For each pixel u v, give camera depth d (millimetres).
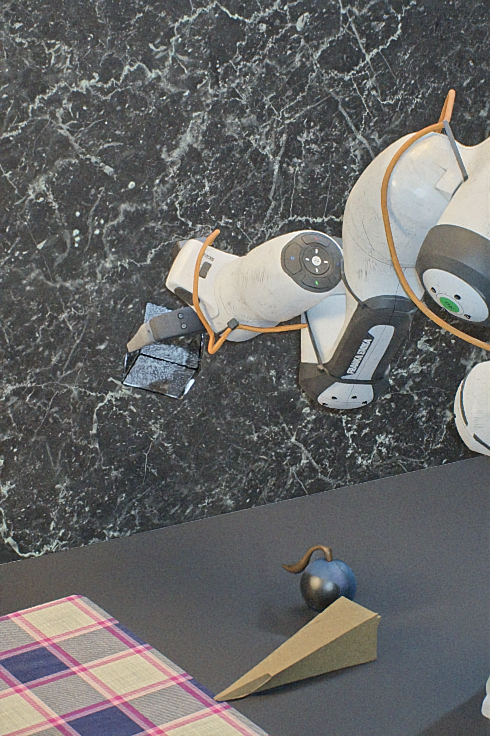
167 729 1699
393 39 2143
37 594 1992
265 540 2154
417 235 1487
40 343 2003
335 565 1935
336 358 1690
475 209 1386
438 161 1455
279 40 2052
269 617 1948
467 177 1423
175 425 2145
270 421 2226
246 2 2011
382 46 2137
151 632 1906
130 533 2160
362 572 2070
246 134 2068
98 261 2011
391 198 1465
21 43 1872
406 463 2381
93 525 2125
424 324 2319
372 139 2174
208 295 1788
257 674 1780
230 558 2100
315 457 2287
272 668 1778
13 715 1719
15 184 1921
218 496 2218
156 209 2032
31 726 1699
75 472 2086
